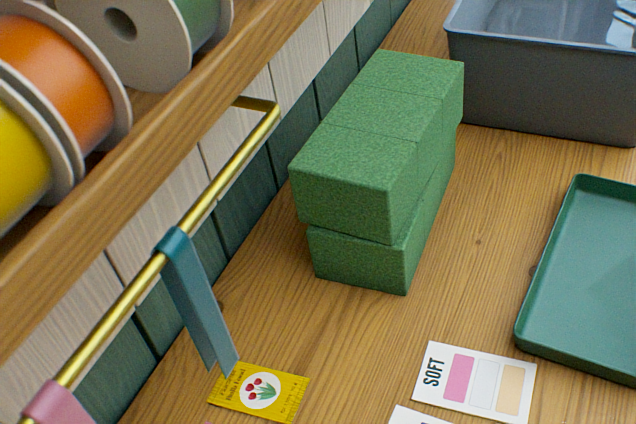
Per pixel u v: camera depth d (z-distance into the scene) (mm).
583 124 835
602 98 795
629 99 783
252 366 661
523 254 736
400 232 669
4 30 329
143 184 383
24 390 492
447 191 818
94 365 594
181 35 396
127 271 575
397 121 669
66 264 339
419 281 723
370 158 632
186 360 677
